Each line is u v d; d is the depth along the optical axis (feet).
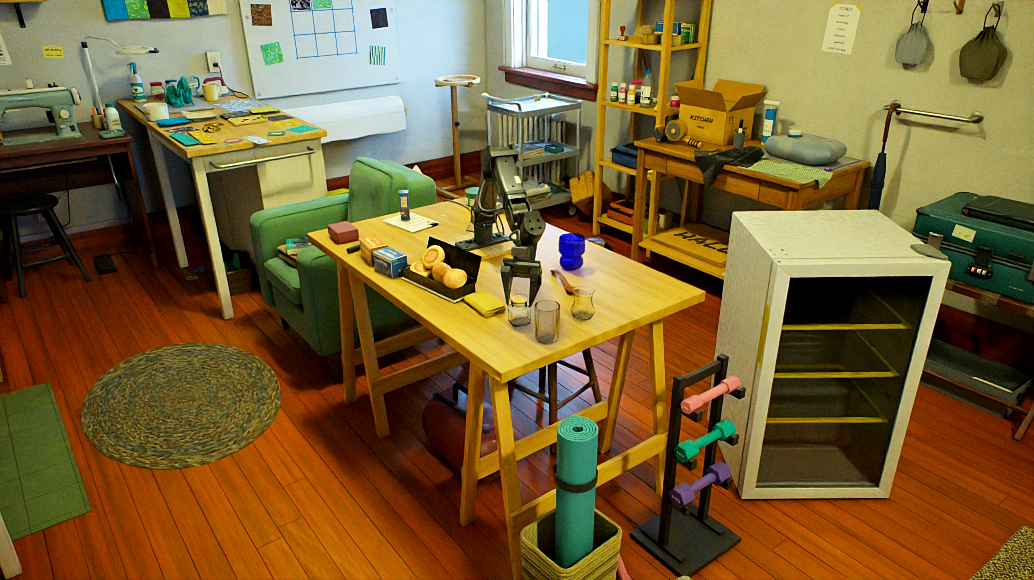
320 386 10.040
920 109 10.487
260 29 14.971
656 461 7.880
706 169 11.379
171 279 13.314
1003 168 9.854
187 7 14.039
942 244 8.962
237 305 12.331
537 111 14.482
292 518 7.737
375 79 16.830
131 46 12.788
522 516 6.726
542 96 15.881
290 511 7.833
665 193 14.814
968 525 7.613
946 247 8.915
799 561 7.159
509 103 14.128
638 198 12.864
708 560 7.089
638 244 13.221
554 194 16.097
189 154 10.547
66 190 13.968
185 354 10.842
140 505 7.953
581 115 16.225
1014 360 10.319
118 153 13.583
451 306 6.821
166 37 14.105
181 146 10.753
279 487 8.180
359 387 10.007
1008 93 9.588
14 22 12.682
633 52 14.517
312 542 7.425
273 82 15.476
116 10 13.383
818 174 10.557
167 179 13.109
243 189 12.267
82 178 13.927
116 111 12.857
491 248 8.001
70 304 12.417
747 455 7.650
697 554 7.152
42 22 12.907
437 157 18.670
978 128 9.965
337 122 15.867
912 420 9.247
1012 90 9.544
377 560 7.198
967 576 7.005
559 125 16.293
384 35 16.607
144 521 7.733
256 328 11.583
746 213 7.980
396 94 17.387
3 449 8.852
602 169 14.631
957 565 7.125
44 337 11.382
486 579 6.971
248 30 14.841
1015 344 10.252
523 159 15.060
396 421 9.284
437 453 8.693
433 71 17.776
